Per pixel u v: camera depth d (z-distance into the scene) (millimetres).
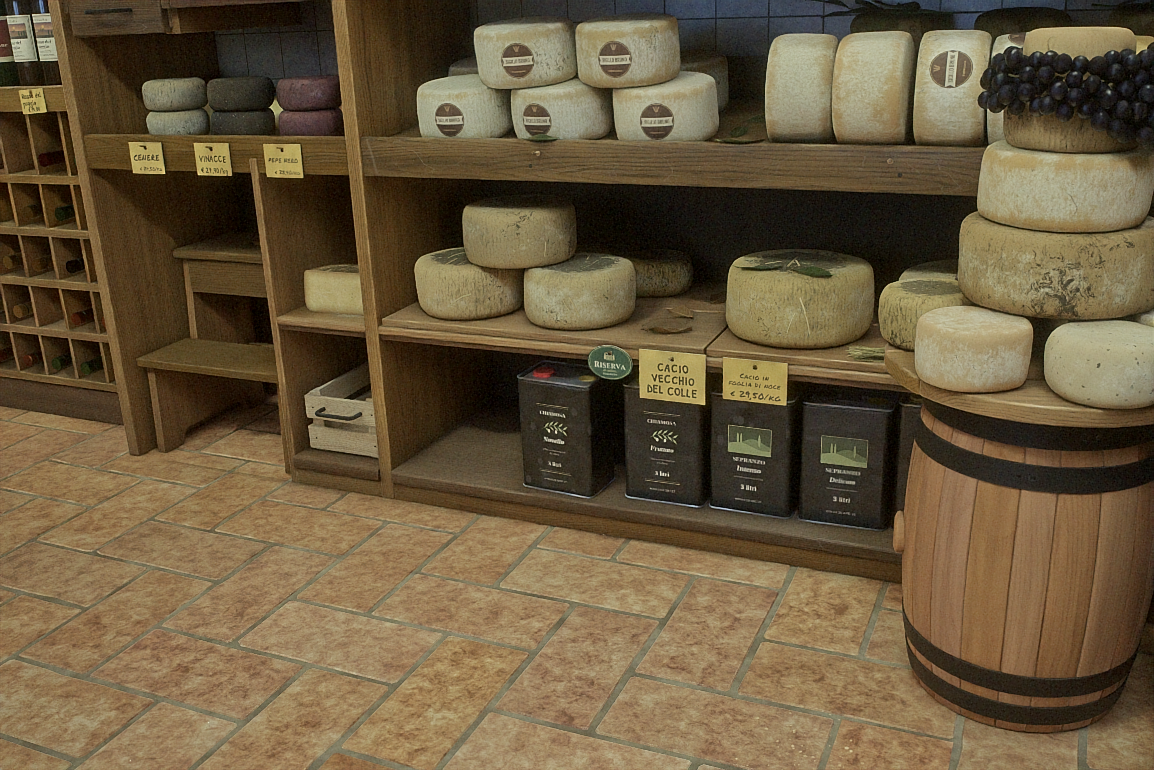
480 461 2247
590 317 1971
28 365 2753
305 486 2324
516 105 1898
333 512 2204
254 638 1771
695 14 2124
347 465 2258
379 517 2171
